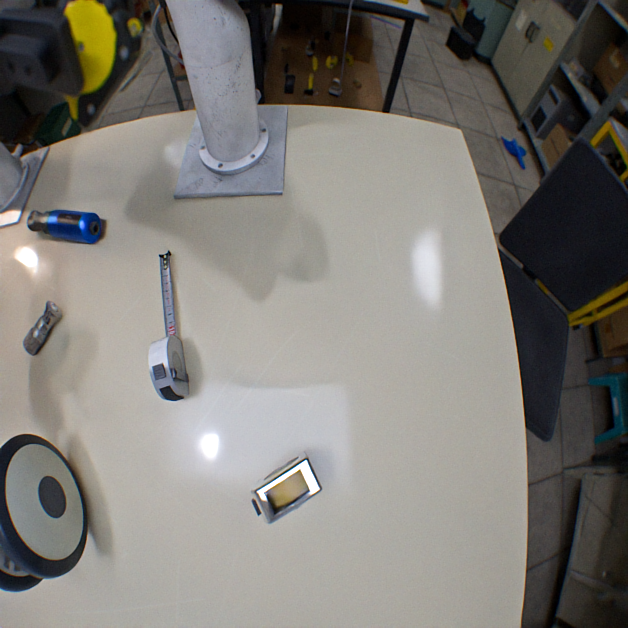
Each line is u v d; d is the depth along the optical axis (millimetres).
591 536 694
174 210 395
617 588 456
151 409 311
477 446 319
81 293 347
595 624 466
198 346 338
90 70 76
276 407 324
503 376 349
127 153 429
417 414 330
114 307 345
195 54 251
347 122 469
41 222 338
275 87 1341
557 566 871
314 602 257
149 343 334
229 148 380
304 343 348
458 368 349
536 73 1432
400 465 311
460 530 286
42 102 1275
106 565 242
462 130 1667
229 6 234
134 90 1646
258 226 393
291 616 249
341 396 332
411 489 302
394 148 457
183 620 234
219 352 338
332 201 412
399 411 330
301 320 356
